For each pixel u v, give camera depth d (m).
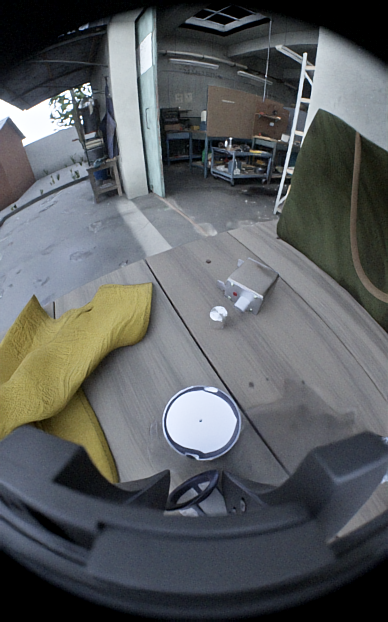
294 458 0.120
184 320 0.202
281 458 0.121
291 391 0.157
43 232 1.939
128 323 0.172
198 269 0.247
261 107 1.957
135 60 0.764
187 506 0.071
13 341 0.147
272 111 2.096
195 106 3.001
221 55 1.804
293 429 0.135
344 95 0.142
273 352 0.180
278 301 0.218
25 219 2.421
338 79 0.120
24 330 0.162
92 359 0.144
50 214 2.323
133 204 2.178
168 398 0.154
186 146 3.909
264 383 0.162
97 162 1.835
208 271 0.245
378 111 0.114
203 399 0.140
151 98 1.136
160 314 0.205
